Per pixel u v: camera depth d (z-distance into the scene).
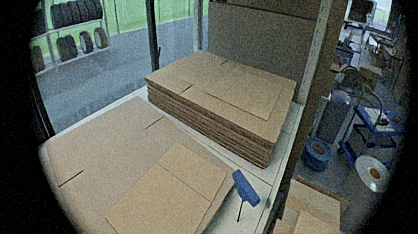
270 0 1.317
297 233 0.321
